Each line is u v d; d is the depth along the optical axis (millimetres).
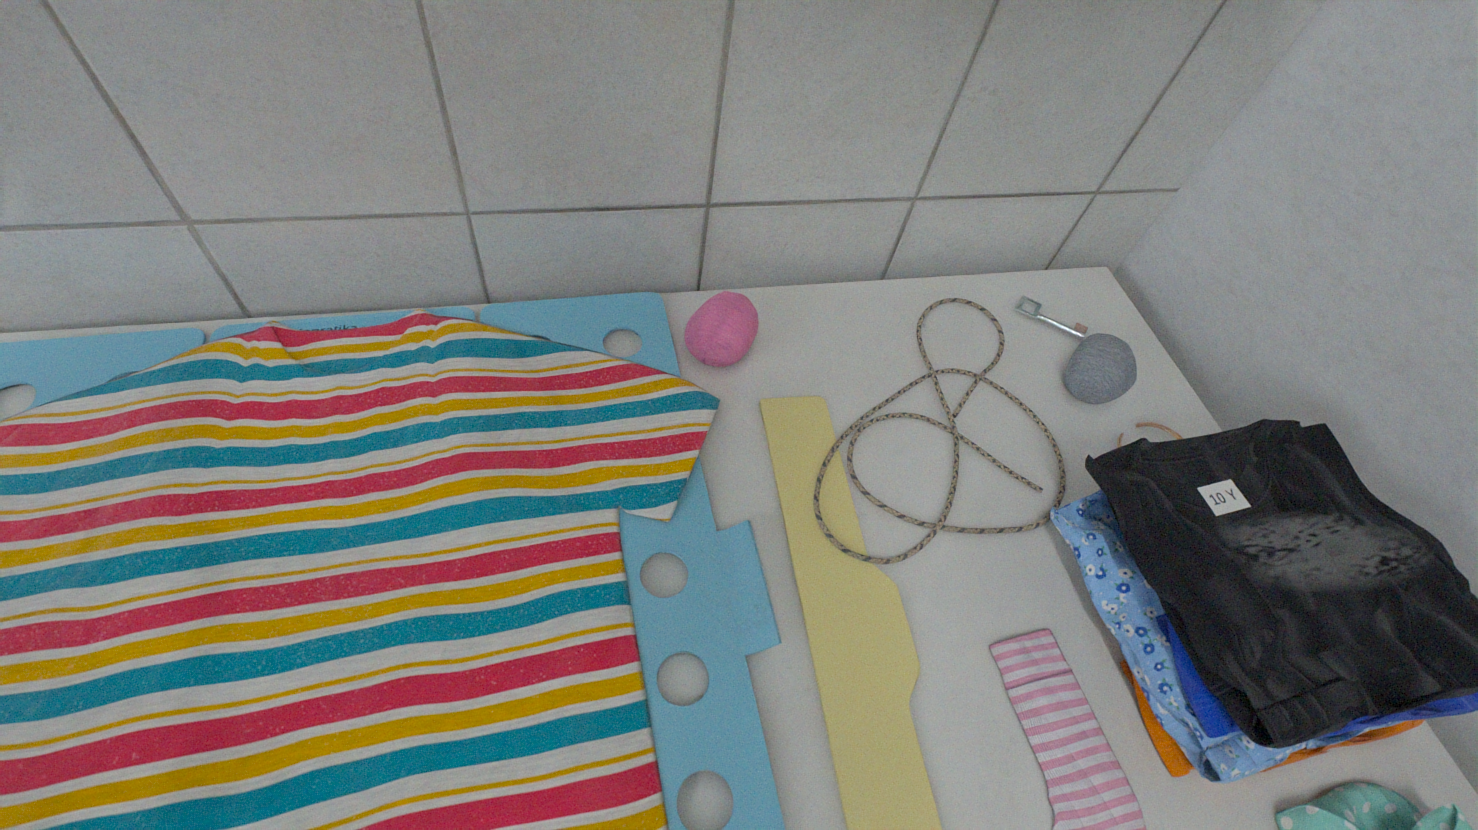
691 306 652
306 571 453
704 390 587
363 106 483
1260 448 524
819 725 452
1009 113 601
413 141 511
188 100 457
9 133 451
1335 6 568
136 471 477
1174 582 429
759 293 674
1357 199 566
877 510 551
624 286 676
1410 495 548
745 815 411
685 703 450
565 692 433
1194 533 447
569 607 464
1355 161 565
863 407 609
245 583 443
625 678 443
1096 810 439
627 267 657
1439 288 518
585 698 433
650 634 465
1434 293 521
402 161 523
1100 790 446
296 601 439
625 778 411
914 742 449
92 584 429
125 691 402
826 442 576
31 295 551
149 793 377
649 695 442
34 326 575
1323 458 523
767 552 518
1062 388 652
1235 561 435
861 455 579
